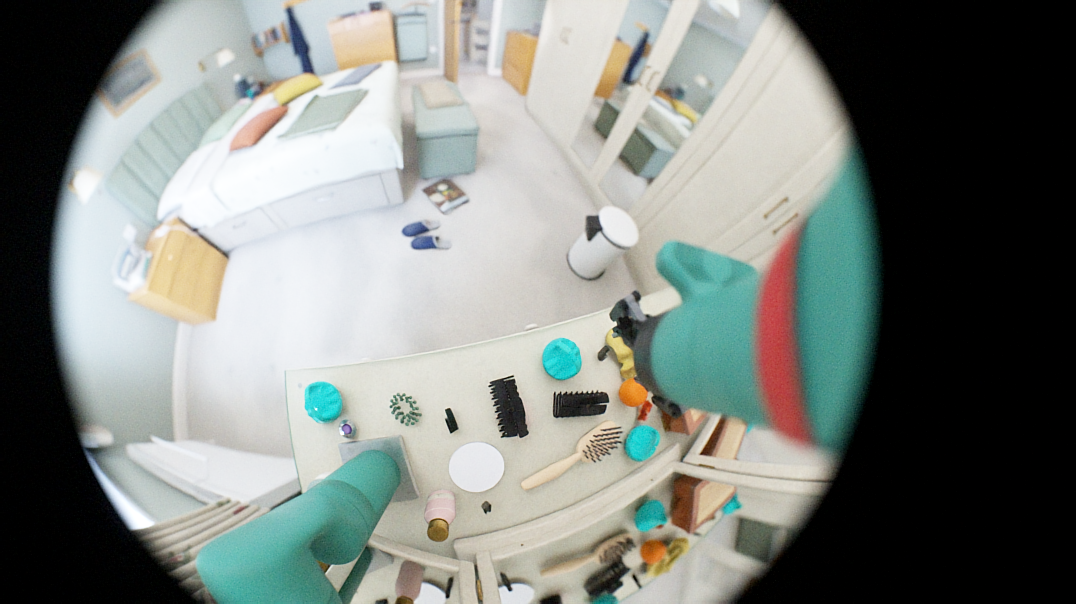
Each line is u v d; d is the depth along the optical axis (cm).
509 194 160.9
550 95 169.1
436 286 127.9
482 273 132.7
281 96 104.4
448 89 151.2
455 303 124.4
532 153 186.7
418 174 165.8
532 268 135.9
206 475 30.6
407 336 115.4
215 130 94.5
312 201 119.3
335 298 121.2
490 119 210.6
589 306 127.4
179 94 57.5
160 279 59.7
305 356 105.8
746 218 51.0
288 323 112.4
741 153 44.2
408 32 194.7
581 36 100.7
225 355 97.9
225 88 109.8
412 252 136.2
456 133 127.6
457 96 147.6
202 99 82.9
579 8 85.1
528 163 179.3
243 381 93.7
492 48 242.1
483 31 313.2
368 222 144.4
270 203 108.1
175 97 54.8
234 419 82.3
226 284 118.4
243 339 104.4
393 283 127.2
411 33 197.1
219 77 95.0
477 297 126.5
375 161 104.3
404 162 172.0
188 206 72.5
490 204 155.5
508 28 212.2
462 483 30.5
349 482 18.6
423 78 268.7
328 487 16.0
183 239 78.8
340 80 121.4
